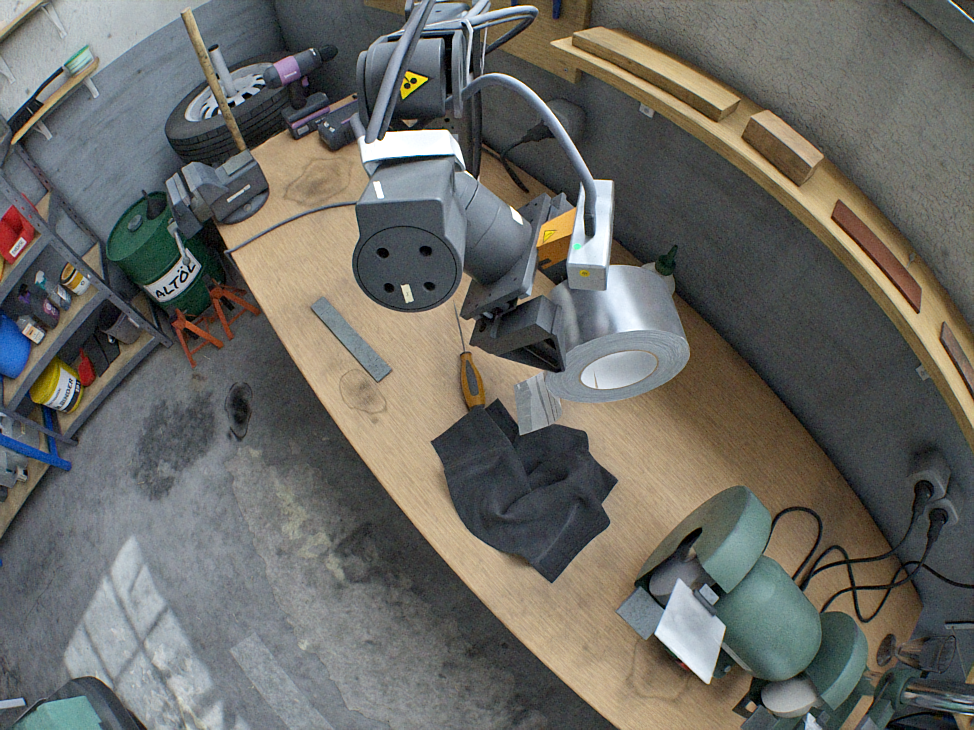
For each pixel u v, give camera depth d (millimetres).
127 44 809
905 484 447
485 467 579
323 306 707
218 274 1756
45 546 1213
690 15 349
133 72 925
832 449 591
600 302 358
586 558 550
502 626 1264
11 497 1149
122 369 1510
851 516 544
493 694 1158
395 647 1228
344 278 736
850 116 279
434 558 1362
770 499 571
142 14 758
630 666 480
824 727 223
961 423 221
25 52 449
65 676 912
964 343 243
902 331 263
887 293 263
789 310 537
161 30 880
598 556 551
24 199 680
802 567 513
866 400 474
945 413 332
